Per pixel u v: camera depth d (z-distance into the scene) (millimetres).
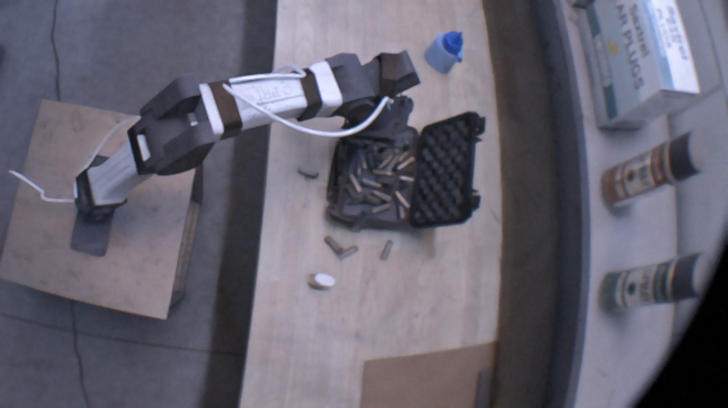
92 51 2064
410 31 1096
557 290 814
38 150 1006
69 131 1023
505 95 1024
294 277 879
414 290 854
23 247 919
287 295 864
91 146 1010
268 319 845
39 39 2092
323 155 980
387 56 690
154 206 957
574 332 698
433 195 817
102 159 988
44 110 1043
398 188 877
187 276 1685
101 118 1035
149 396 1487
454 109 1014
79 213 941
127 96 1980
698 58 513
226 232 1753
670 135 574
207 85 620
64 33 2102
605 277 486
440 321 821
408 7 1123
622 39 538
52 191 969
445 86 1037
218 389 1499
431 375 769
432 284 856
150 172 682
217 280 1678
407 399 750
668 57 458
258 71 2019
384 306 844
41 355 1546
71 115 1038
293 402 769
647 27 478
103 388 1498
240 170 1851
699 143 368
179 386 1505
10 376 1501
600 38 596
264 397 776
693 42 529
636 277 412
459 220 727
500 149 970
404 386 764
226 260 1709
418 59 1066
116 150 1006
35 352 1550
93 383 1505
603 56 586
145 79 2010
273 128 1006
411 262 879
